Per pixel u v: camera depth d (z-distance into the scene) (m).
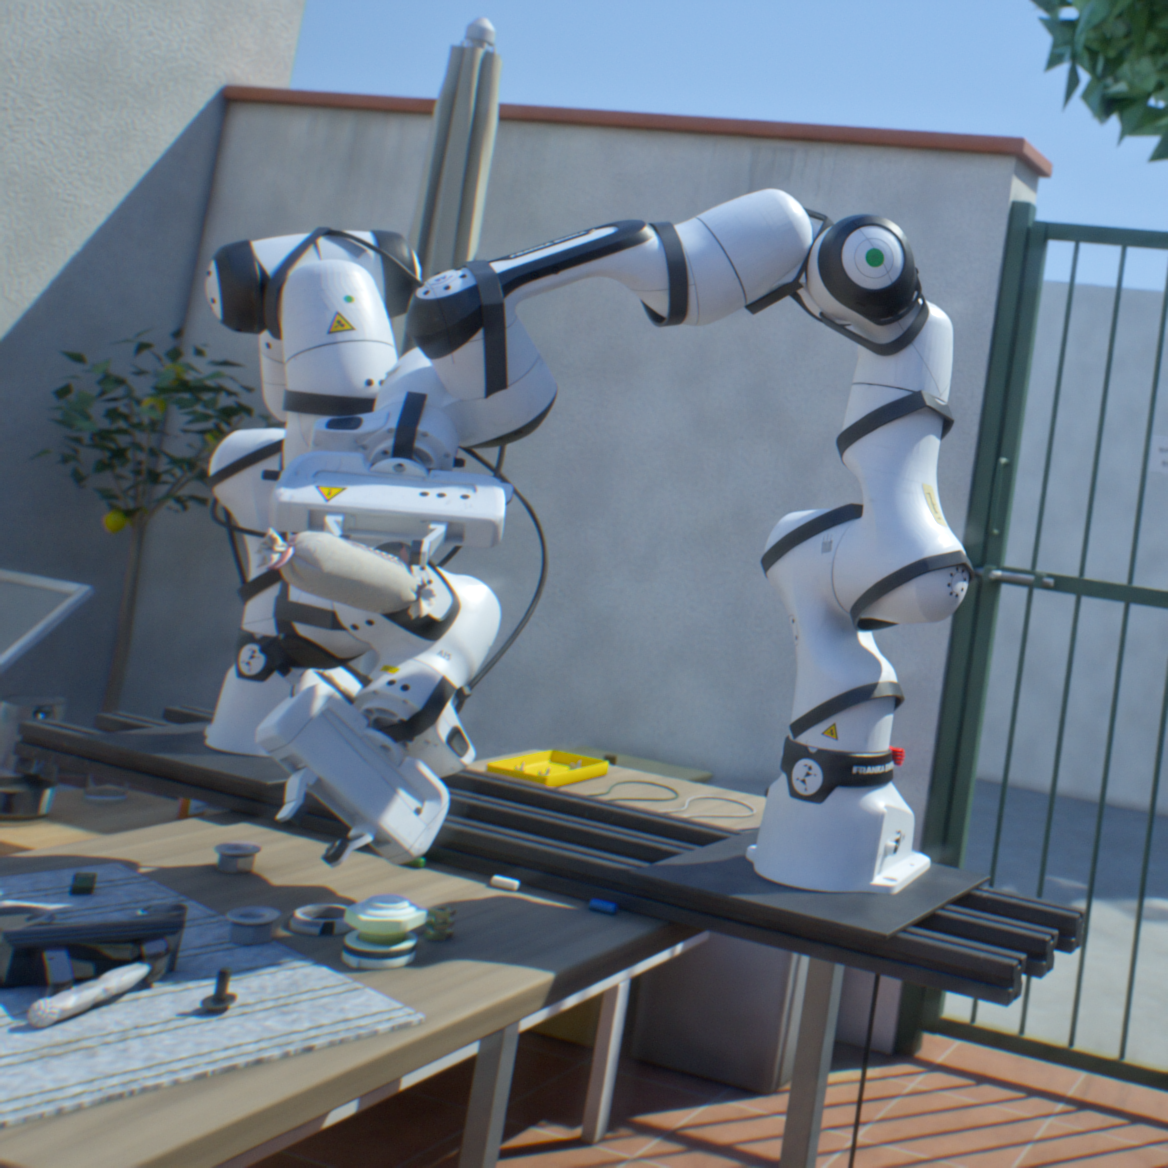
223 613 3.909
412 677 1.517
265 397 1.827
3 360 3.590
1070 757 6.457
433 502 1.406
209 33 4.057
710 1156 2.690
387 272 1.713
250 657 1.839
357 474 1.417
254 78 4.215
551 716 3.611
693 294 1.592
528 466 3.722
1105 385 3.394
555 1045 3.083
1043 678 6.536
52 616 3.084
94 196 3.777
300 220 4.015
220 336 4.034
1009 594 6.629
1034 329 3.463
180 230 4.031
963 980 1.448
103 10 3.750
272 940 1.344
